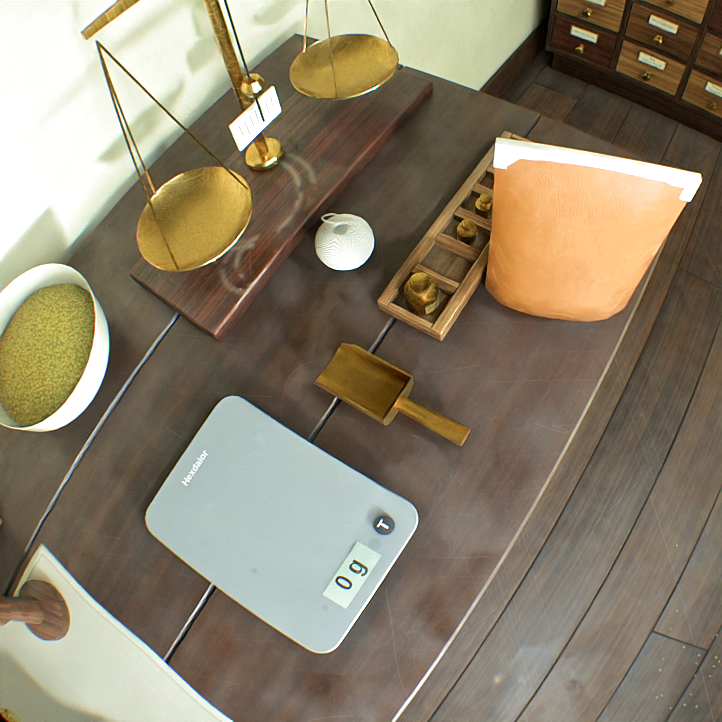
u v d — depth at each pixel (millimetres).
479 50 1528
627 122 1821
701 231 1613
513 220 444
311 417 515
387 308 556
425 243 583
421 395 528
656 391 1378
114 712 346
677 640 1072
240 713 369
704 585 1134
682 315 1480
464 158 664
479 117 697
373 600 435
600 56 1726
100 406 508
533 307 546
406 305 559
